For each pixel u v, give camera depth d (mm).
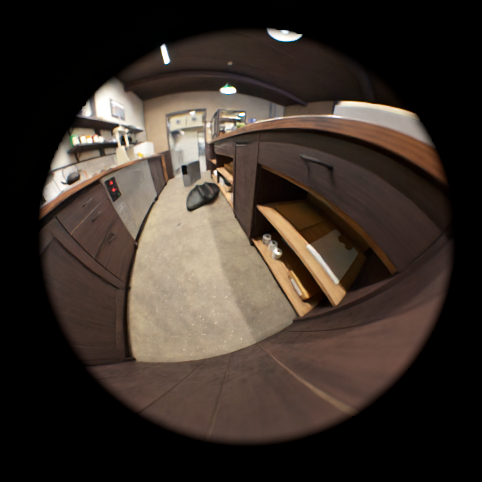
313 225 581
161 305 525
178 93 825
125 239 608
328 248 447
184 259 820
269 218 593
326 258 405
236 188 902
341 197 197
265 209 649
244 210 865
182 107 1192
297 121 181
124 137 480
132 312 404
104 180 305
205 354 365
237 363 224
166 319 467
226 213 1286
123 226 596
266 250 819
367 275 235
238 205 967
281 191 680
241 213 948
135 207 823
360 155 108
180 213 1265
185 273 736
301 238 498
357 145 102
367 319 91
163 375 112
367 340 51
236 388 84
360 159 113
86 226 189
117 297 336
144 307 471
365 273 268
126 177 596
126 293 474
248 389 77
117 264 444
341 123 93
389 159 55
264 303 636
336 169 180
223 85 924
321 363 78
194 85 727
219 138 881
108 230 396
